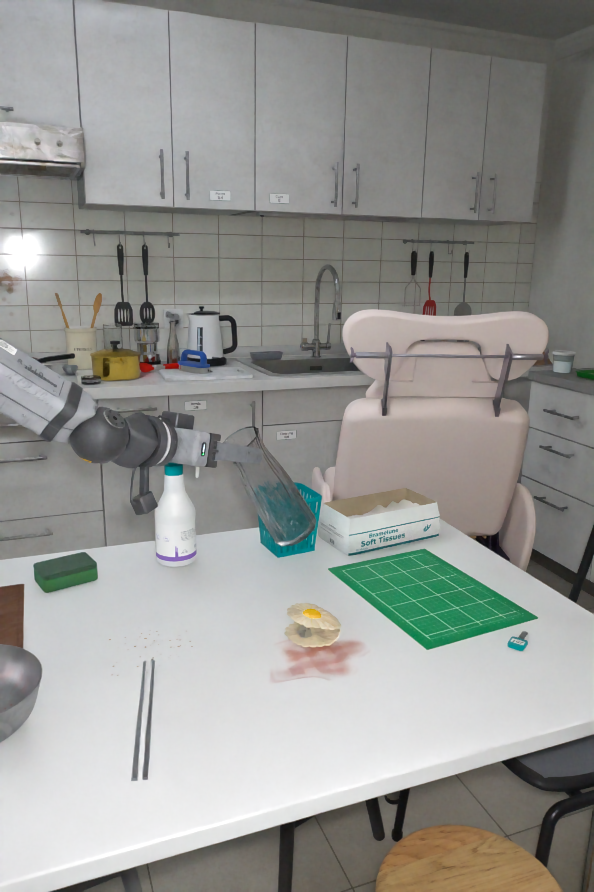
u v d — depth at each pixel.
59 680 0.925
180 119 2.514
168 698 0.890
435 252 3.389
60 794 0.728
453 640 1.033
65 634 1.038
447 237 3.392
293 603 1.143
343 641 1.031
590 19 3.052
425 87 2.818
